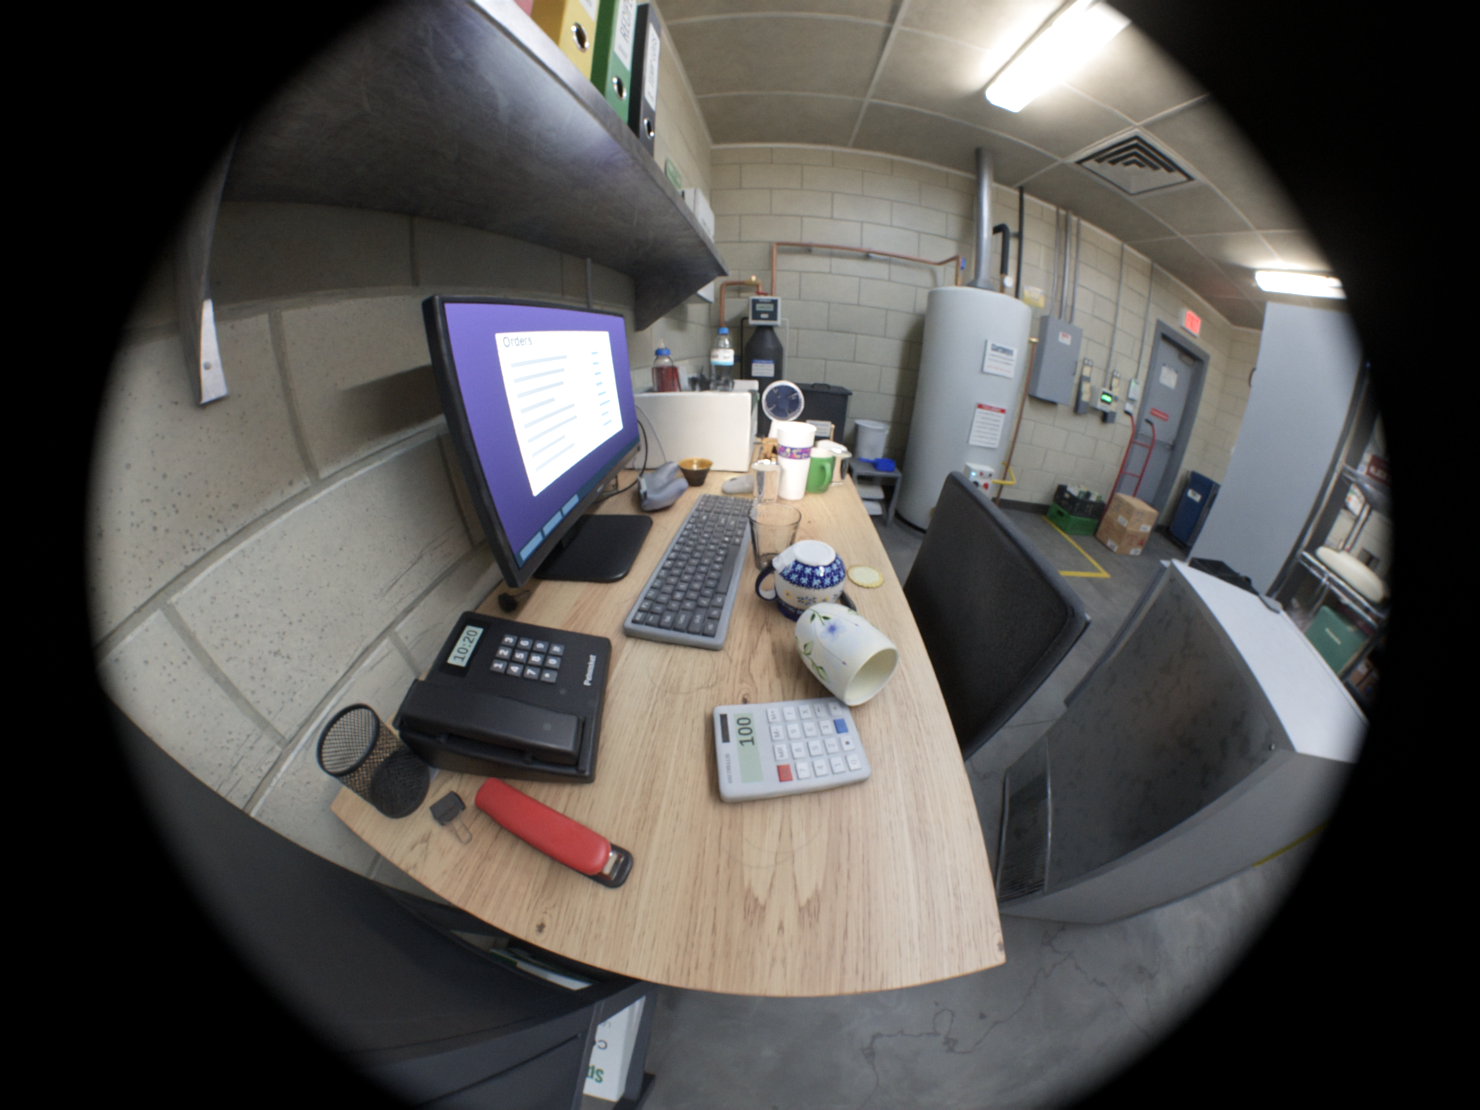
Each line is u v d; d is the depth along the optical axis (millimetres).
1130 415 1762
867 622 366
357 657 269
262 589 154
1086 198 984
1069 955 300
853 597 530
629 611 498
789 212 1725
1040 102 470
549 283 563
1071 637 272
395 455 324
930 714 347
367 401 265
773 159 1516
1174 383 1721
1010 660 347
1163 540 2268
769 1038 313
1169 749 275
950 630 513
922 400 1915
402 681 337
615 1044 202
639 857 226
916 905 180
